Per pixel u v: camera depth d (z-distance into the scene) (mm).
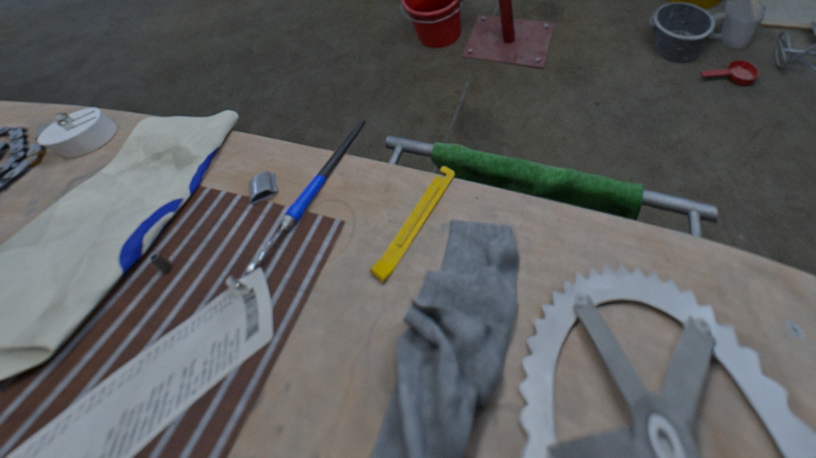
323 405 378
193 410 394
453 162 563
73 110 653
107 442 399
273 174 524
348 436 366
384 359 389
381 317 410
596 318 380
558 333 381
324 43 2053
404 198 488
